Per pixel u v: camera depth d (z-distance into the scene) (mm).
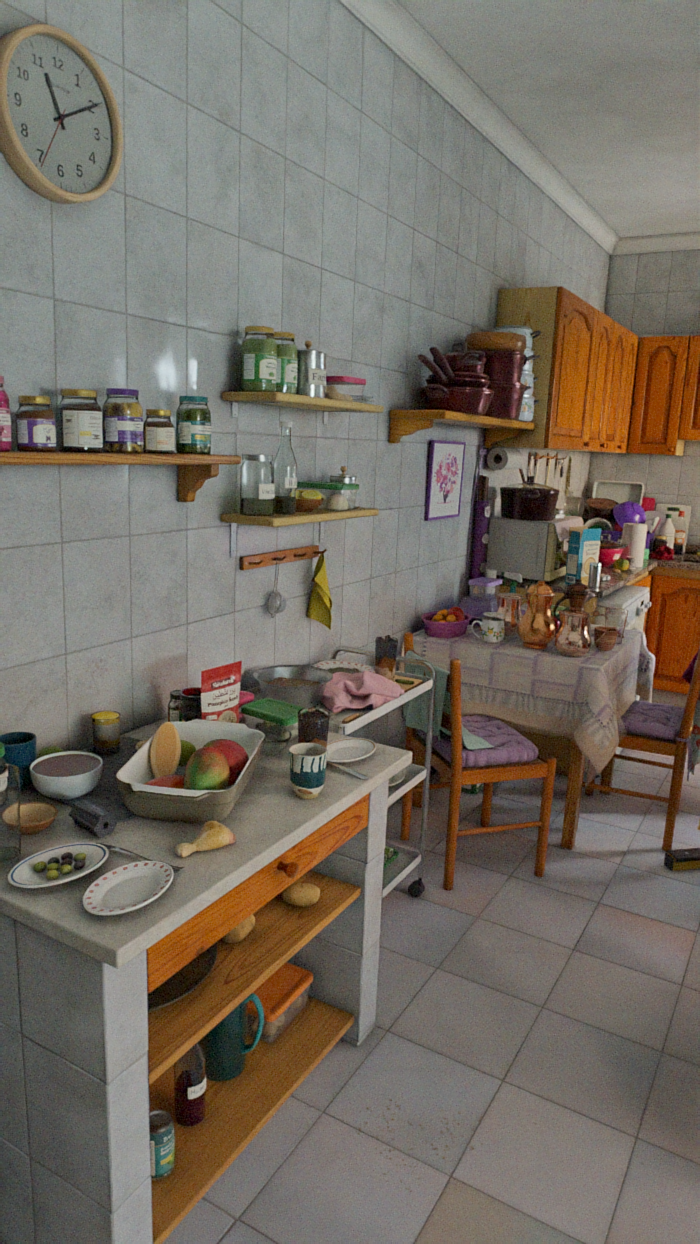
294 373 2209
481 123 3235
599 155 3700
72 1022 1272
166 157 1861
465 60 2844
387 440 2976
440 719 2733
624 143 3542
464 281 3353
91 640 1877
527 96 3114
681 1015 2232
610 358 4418
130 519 1929
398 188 2784
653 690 5010
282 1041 1952
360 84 2494
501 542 3871
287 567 2532
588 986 2342
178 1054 1427
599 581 3932
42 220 1605
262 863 1455
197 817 1535
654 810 3531
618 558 4331
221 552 2241
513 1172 1722
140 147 1791
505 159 3539
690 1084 1984
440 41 2717
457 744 2705
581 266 4709
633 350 4874
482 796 3606
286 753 1922
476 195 3335
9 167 1527
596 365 4219
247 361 2097
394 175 2748
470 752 2766
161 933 1235
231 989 1586
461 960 2440
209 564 2204
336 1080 1956
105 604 1899
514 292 3643
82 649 1860
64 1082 1311
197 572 2166
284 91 2187
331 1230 1576
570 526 3915
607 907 2757
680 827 3377
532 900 2783
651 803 3602
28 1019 1333
